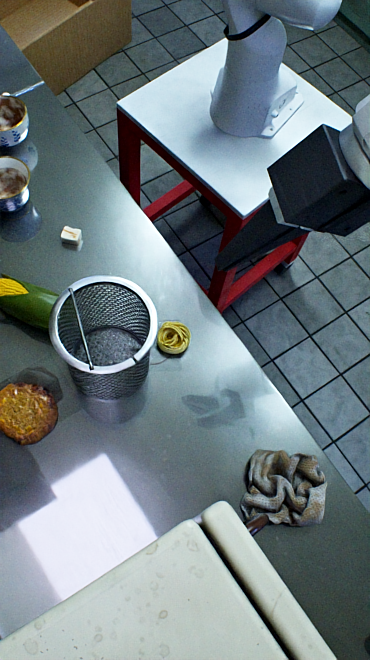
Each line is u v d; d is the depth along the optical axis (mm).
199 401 838
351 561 760
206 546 422
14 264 908
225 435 820
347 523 780
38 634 391
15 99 969
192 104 1252
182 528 427
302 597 739
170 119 1231
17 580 726
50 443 800
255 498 764
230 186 1169
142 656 389
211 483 792
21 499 768
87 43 2084
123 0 2076
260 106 1154
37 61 1937
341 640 719
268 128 1228
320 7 895
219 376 855
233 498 786
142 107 1240
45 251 921
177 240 1931
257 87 1111
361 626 727
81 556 744
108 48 2204
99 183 979
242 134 1217
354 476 1652
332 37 2385
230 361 865
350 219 512
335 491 797
